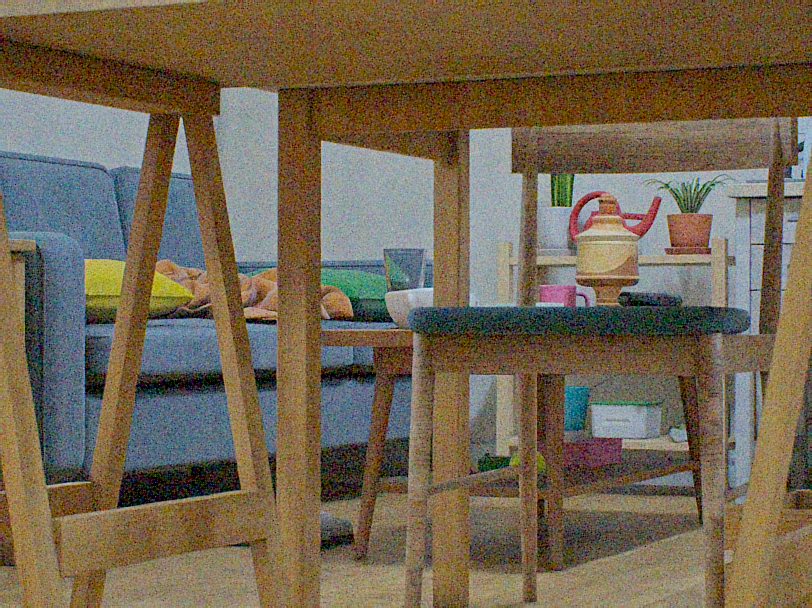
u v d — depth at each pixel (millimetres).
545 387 3678
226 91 6094
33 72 2257
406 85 2631
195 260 5384
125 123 5647
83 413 3840
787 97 2425
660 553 3882
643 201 5552
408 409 5195
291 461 2682
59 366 3765
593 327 2702
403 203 5850
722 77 2458
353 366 4906
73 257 3808
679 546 4003
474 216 5758
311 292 2689
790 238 4679
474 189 5759
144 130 5735
